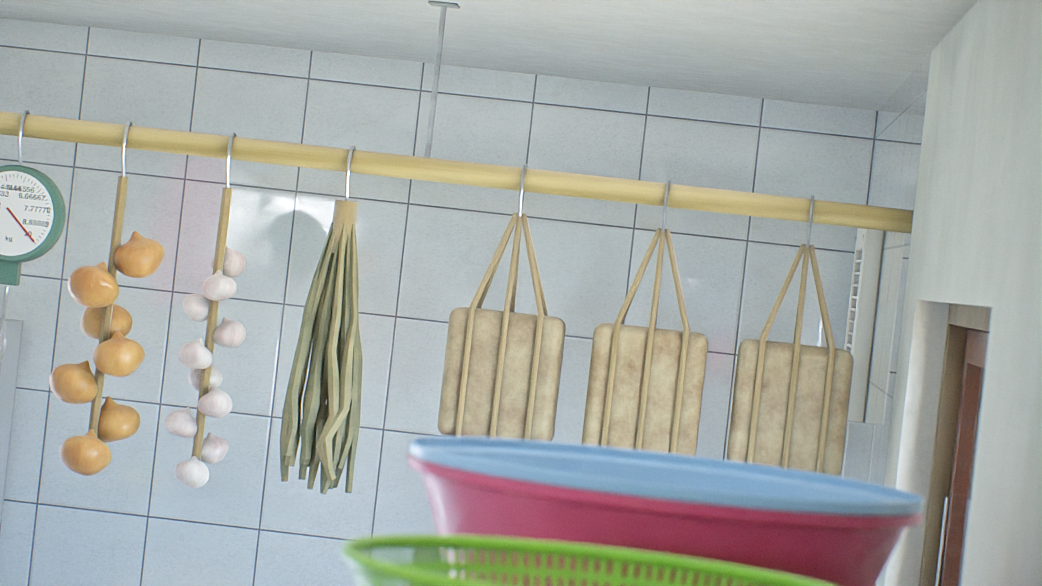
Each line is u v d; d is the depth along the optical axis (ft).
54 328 17.908
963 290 9.877
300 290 17.815
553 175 13.242
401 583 5.326
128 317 13.490
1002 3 9.583
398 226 17.779
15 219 13.360
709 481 7.650
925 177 12.487
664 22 13.052
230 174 17.844
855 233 17.607
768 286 17.638
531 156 17.730
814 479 7.562
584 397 17.705
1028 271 7.834
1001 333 8.391
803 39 13.140
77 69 17.904
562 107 17.719
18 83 17.927
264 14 15.251
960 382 12.109
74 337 17.900
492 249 17.742
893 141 15.386
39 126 13.380
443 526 6.956
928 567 12.115
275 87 17.828
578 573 6.079
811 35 12.887
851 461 16.090
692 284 17.666
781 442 13.046
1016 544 7.395
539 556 6.686
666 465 7.686
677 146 17.675
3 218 13.369
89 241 17.896
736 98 17.654
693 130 17.669
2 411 17.635
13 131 13.399
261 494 17.825
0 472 17.753
